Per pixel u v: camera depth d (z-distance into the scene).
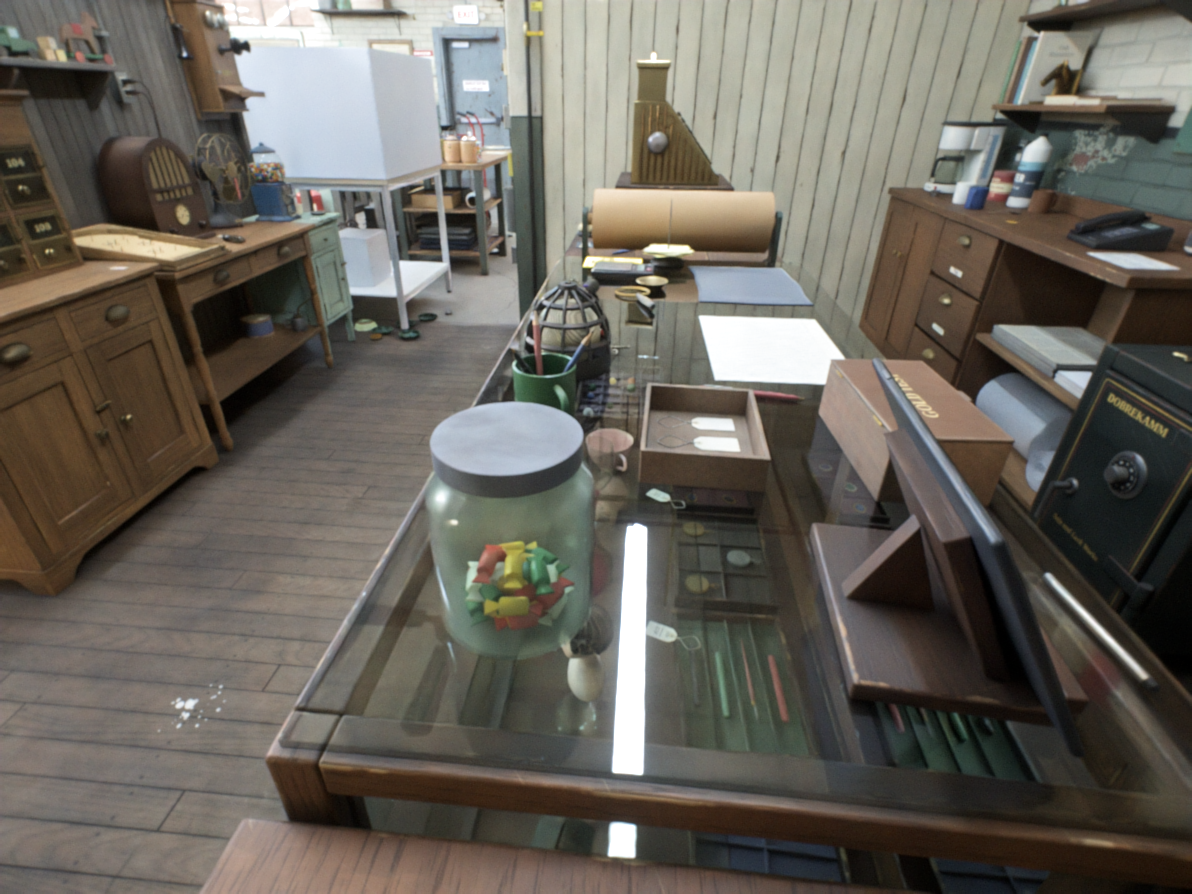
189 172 2.579
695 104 3.324
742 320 1.111
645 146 2.168
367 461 2.527
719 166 3.461
